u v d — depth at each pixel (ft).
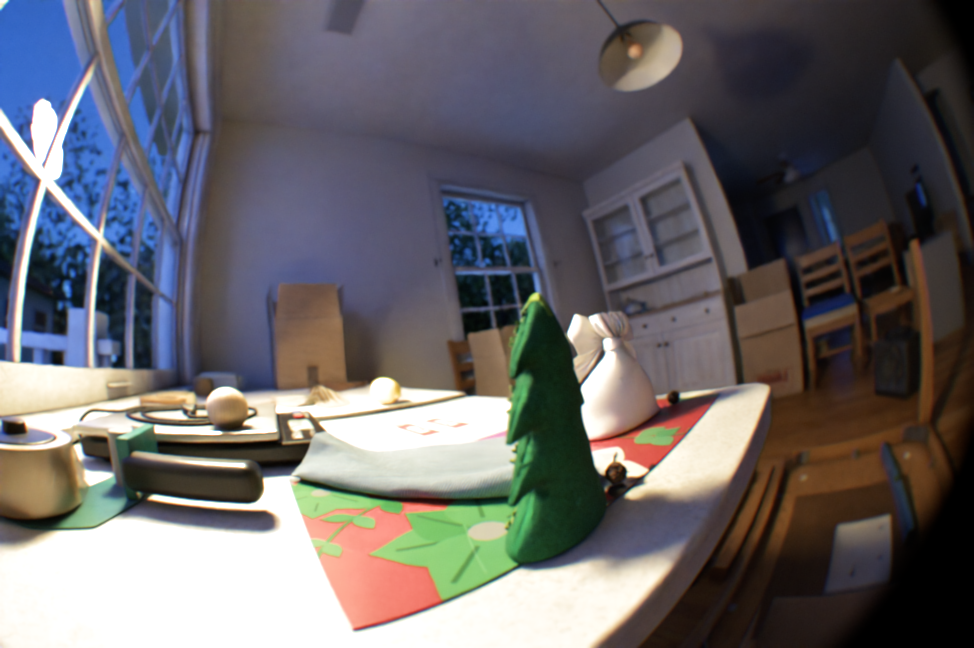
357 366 6.137
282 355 4.264
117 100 1.697
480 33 5.269
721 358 5.736
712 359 5.950
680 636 0.787
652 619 0.194
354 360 6.151
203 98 4.391
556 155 9.682
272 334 4.689
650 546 0.299
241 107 6.233
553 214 10.121
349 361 6.104
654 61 3.546
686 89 6.427
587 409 0.924
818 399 2.835
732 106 6.789
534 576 0.328
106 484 0.553
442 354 6.970
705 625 0.662
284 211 6.476
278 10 4.262
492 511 0.577
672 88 6.469
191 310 4.295
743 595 0.752
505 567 0.365
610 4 4.405
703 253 6.684
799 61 4.182
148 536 0.387
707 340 6.154
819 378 3.474
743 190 13.466
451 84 6.562
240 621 0.229
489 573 0.356
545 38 5.363
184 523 0.488
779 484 1.698
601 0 4.351
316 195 6.889
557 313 8.790
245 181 6.290
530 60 5.947
